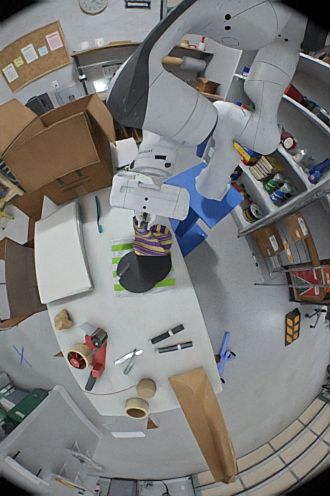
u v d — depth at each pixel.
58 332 0.314
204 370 0.301
